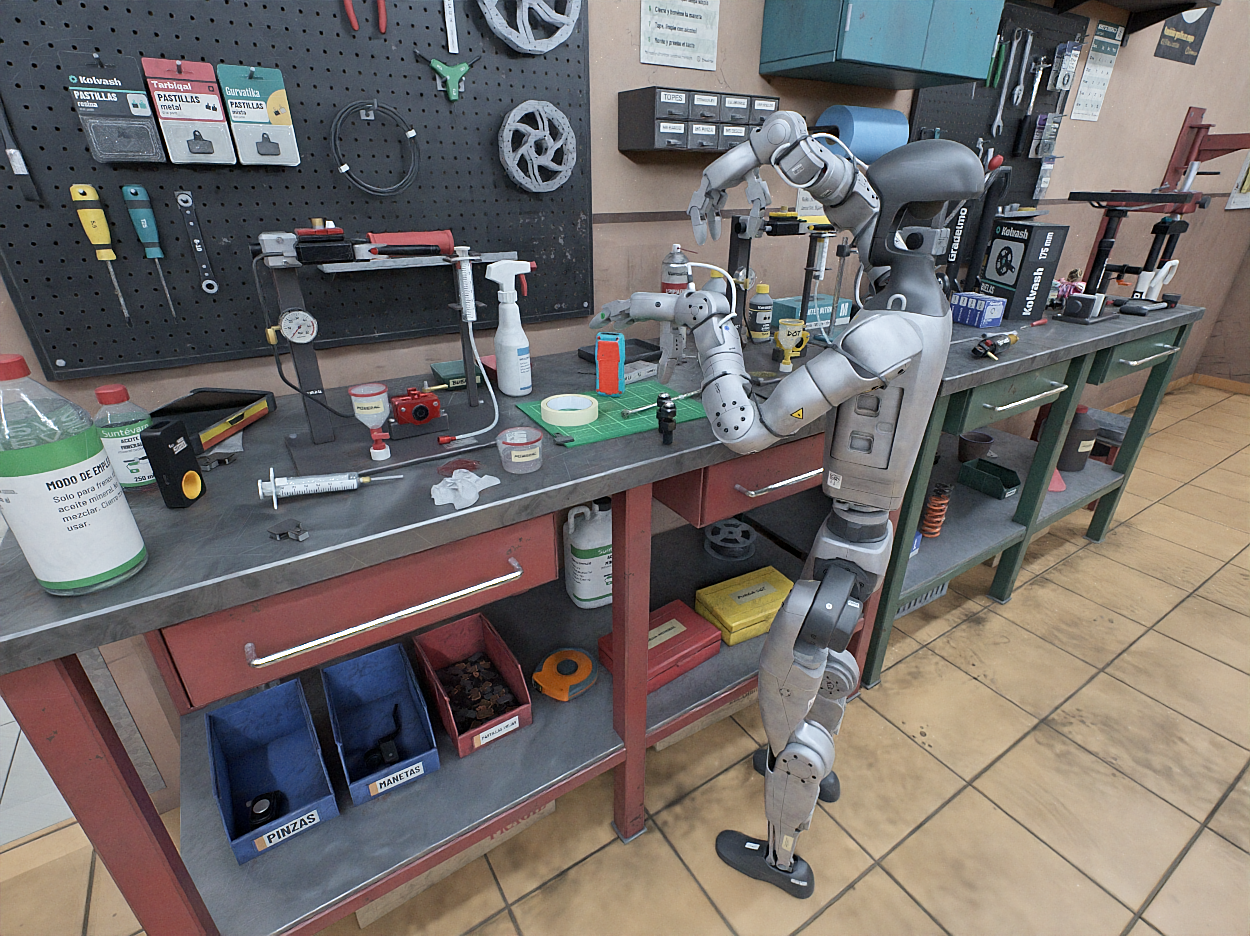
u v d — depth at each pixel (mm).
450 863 1241
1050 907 1211
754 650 1418
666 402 948
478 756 1156
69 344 973
